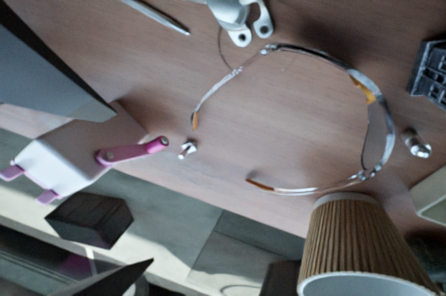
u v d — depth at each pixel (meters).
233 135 0.248
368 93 0.160
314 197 0.274
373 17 0.157
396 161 0.218
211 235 2.353
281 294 1.968
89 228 2.039
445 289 0.248
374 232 0.197
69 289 0.061
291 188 0.274
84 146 0.211
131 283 0.067
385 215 0.225
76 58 0.239
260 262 2.436
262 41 0.183
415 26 0.154
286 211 0.302
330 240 0.201
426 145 0.175
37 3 0.212
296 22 0.170
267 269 2.327
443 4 0.144
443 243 0.266
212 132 0.253
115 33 0.211
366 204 0.233
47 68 0.080
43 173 0.213
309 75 0.190
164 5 0.186
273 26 0.173
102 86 0.253
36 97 0.089
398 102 0.185
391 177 0.230
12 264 3.281
